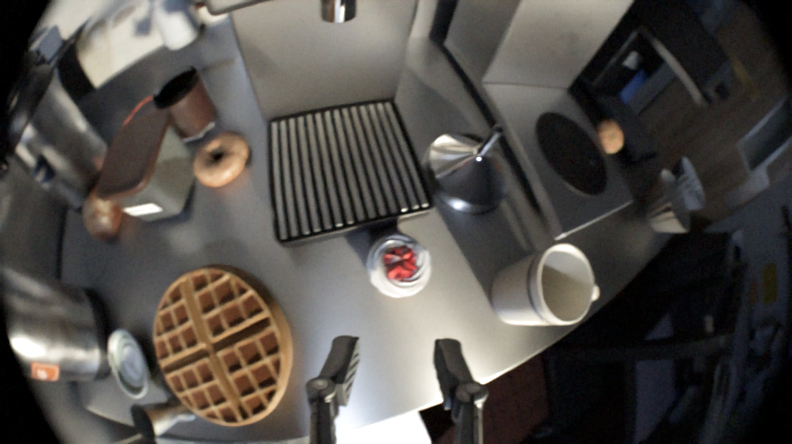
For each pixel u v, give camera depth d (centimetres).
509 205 34.7
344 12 11.4
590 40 31.3
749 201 42.1
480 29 34.2
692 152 82.2
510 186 36.0
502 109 37.5
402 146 30.9
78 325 10.5
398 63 28.3
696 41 16.2
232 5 11.2
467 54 40.0
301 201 26.3
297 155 30.6
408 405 23.2
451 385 8.3
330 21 11.8
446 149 32.4
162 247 24.2
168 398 16.8
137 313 19.9
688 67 21.3
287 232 26.8
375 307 27.0
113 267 20.7
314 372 23.1
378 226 28.0
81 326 11.1
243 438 17.8
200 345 18.4
